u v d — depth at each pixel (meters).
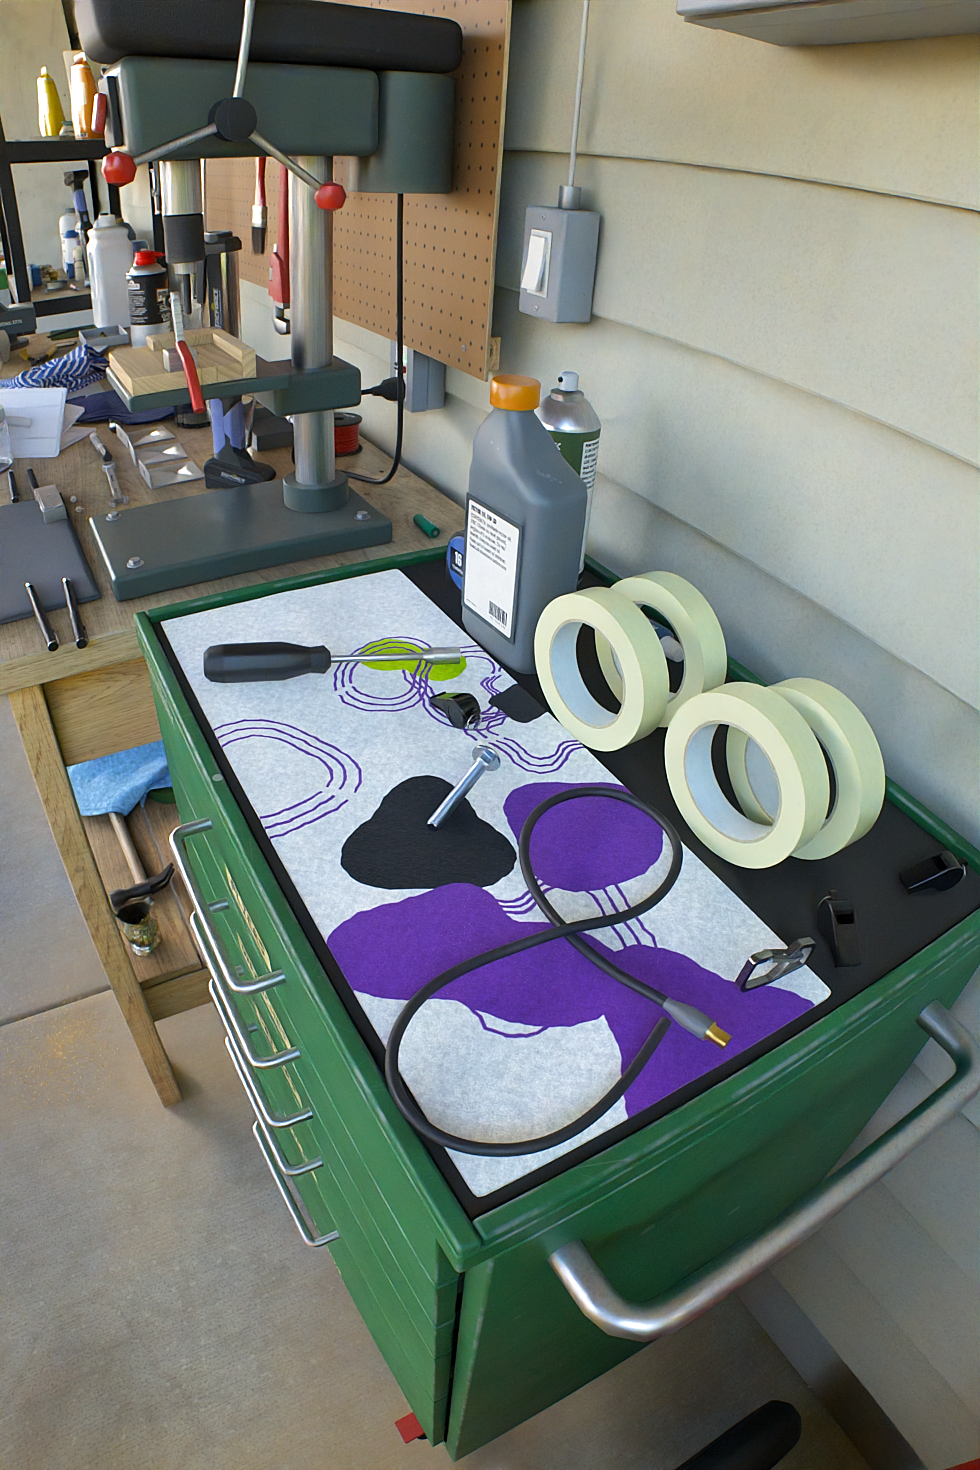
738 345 0.675
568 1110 0.409
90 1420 0.956
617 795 0.582
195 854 0.828
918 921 0.522
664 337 0.747
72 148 1.913
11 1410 0.953
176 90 0.635
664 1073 0.426
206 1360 1.040
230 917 0.710
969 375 0.507
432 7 0.780
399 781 0.593
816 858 0.539
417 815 0.570
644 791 0.608
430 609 0.786
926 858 0.570
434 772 0.601
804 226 0.581
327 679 0.687
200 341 0.881
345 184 1.083
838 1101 0.579
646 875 0.540
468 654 0.729
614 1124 0.404
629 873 0.540
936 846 0.580
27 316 1.905
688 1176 0.466
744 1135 0.477
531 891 0.509
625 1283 0.590
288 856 0.532
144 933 1.307
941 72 0.446
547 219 0.761
